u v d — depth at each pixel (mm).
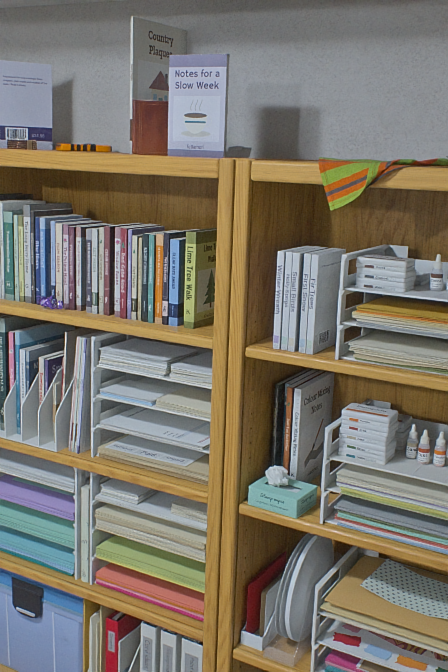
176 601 1883
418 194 1720
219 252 1620
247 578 1805
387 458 1594
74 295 1905
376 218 1773
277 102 1867
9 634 2192
